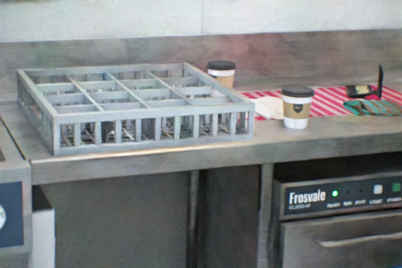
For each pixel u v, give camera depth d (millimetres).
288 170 2406
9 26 2526
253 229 2490
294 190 2316
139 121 2086
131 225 2833
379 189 2404
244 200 2536
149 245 2876
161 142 2119
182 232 2906
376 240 2356
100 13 2611
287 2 2818
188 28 2722
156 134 2110
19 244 1982
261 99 2535
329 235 2357
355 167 2449
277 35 2812
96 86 2404
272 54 2824
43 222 2122
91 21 2608
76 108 2156
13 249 1981
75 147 2046
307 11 2852
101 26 2622
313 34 2857
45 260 2151
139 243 2861
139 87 2580
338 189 2364
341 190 2369
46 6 2549
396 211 2432
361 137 2274
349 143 2266
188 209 2805
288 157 2212
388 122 2431
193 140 2147
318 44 2874
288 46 2837
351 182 2373
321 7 2866
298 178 2345
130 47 2649
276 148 2193
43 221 2122
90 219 2777
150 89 2342
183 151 2104
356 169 2433
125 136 2164
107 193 2774
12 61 2534
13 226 1965
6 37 2532
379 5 2941
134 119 2280
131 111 2071
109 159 2042
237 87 2720
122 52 2644
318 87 2804
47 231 2132
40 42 2548
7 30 2527
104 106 2180
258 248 2313
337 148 2257
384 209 2681
